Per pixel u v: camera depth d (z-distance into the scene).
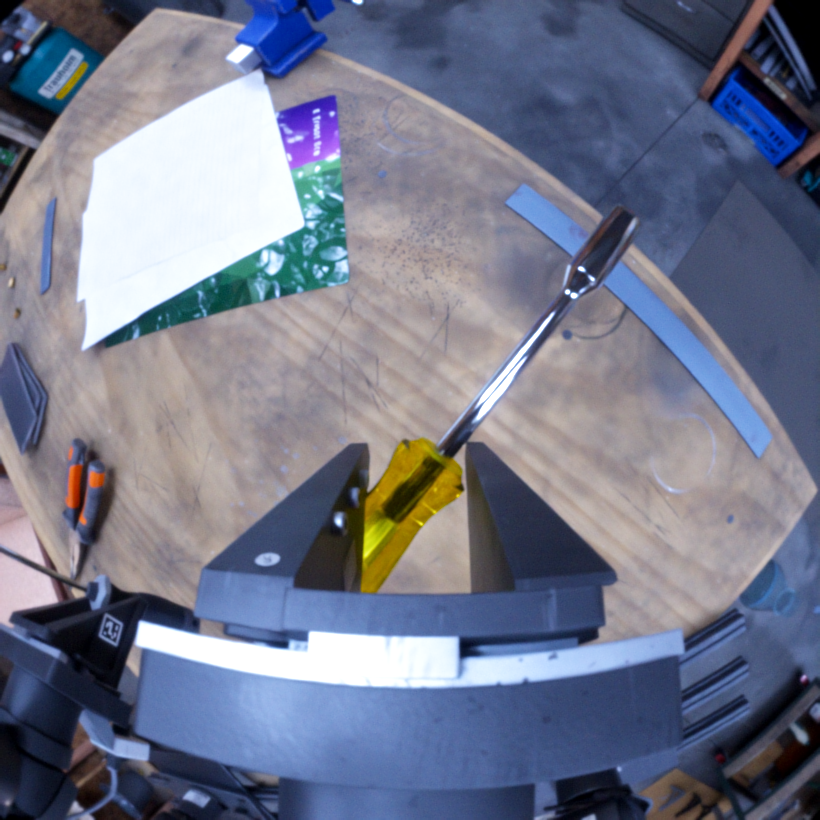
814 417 0.891
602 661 0.056
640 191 0.974
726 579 0.278
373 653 0.055
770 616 0.943
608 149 0.980
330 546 0.095
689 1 0.596
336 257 0.324
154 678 0.055
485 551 0.102
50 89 0.822
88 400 0.387
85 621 0.194
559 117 0.998
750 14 0.385
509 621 0.057
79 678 0.151
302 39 0.303
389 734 0.051
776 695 0.922
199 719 0.051
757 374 0.936
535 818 0.910
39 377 0.408
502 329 0.305
